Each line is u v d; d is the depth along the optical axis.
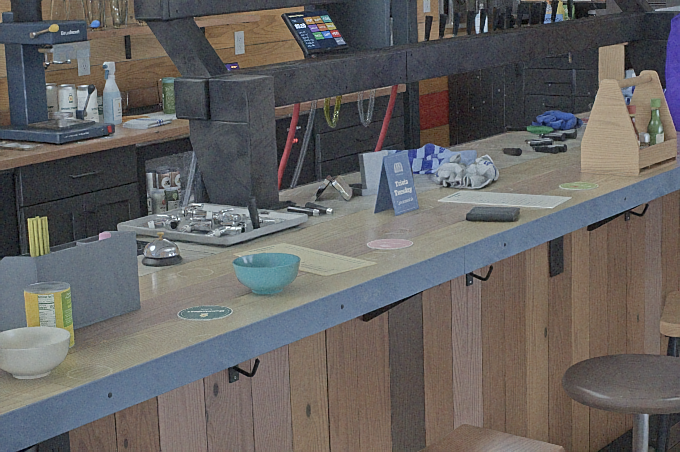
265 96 3.492
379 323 3.309
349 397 3.237
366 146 7.329
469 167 3.779
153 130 6.076
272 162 3.537
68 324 2.386
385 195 3.457
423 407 3.496
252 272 2.671
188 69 3.551
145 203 6.098
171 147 6.195
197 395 2.817
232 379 2.890
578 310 4.123
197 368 2.398
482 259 3.121
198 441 2.832
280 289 2.719
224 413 2.888
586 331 4.178
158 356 2.330
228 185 3.521
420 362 3.466
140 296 2.725
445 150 4.131
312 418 3.133
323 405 3.162
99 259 2.539
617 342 4.355
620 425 4.429
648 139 3.902
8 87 5.984
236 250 3.093
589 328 4.196
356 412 3.265
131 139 5.945
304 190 3.785
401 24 8.694
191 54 3.536
